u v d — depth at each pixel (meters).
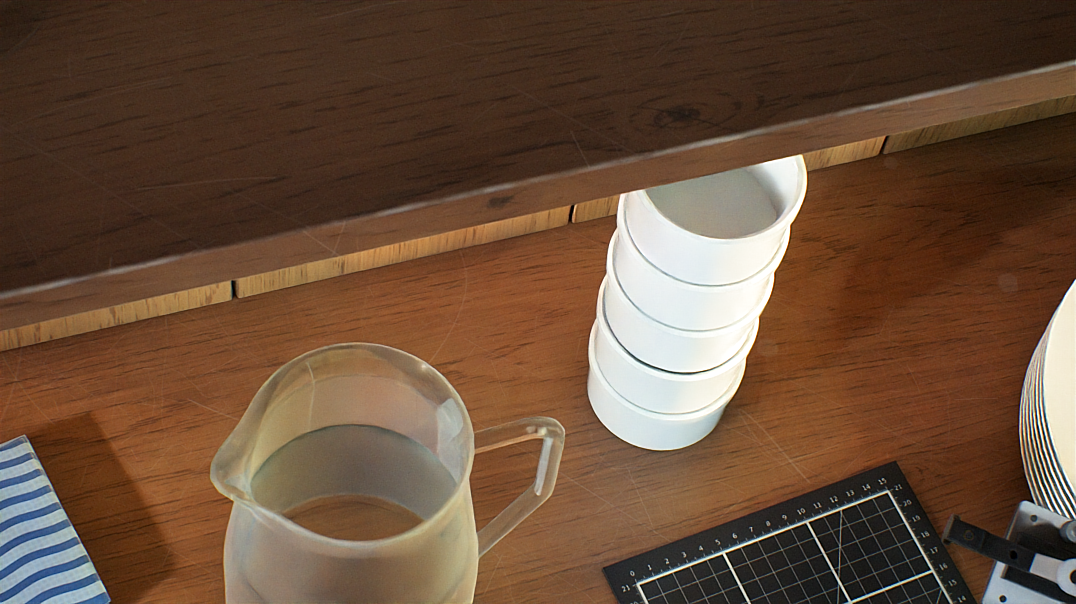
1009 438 1.215
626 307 1.088
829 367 1.228
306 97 0.747
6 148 0.724
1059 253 1.285
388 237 0.738
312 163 0.732
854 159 1.304
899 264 1.270
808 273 1.261
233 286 1.219
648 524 1.165
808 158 1.285
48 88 0.738
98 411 1.169
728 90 0.766
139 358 1.189
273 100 0.745
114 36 0.753
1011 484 1.200
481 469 1.173
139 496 1.145
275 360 1.196
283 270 1.204
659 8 0.783
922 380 1.230
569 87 0.760
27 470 1.120
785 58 0.776
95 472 1.150
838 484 1.186
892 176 1.303
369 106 0.747
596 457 1.184
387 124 0.744
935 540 1.174
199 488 1.151
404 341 1.210
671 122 0.756
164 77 0.745
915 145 1.313
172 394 1.179
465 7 0.774
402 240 0.742
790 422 1.207
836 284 1.258
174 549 1.131
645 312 1.084
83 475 1.148
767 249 1.037
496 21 0.772
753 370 1.222
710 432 1.199
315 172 0.731
